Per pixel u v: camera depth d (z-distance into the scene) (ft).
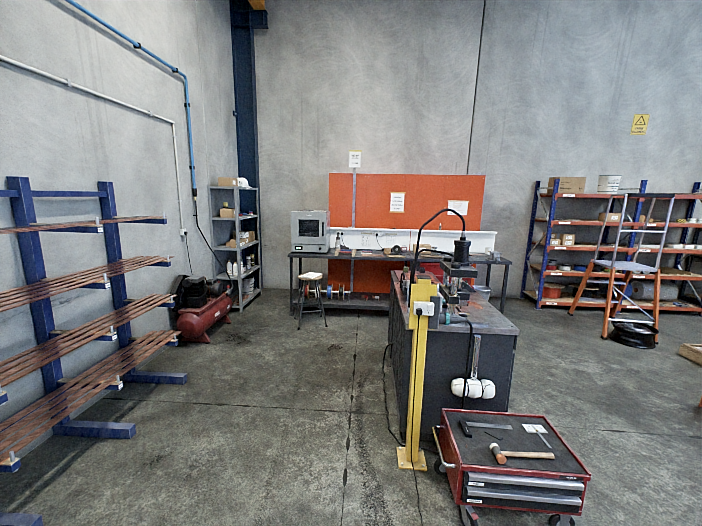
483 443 6.023
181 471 6.928
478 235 16.478
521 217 18.409
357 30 17.076
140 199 10.568
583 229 18.324
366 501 6.329
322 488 6.582
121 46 9.638
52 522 5.889
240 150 18.279
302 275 14.434
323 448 7.597
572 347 13.069
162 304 9.515
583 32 16.454
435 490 6.600
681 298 18.570
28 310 7.244
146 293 11.004
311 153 18.462
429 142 17.931
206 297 12.907
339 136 18.178
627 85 16.791
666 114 16.943
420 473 6.986
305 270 19.871
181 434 7.961
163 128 11.624
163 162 11.674
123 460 7.195
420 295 6.447
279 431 8.105
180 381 9.954
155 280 11.443
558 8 16.320
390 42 17.085
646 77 16.672
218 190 15.920
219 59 15.685
